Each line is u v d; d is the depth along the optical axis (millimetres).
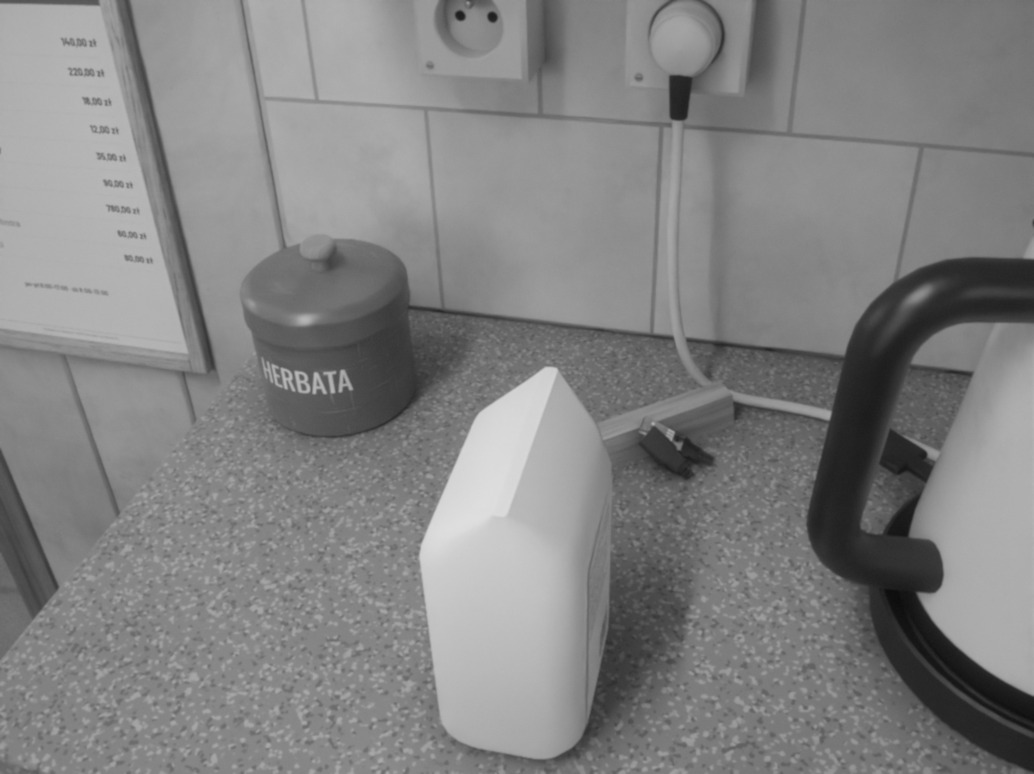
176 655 498
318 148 694
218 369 844
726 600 514
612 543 550
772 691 469
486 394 661
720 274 668
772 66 583
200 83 693
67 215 784
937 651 457
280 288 600
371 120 671
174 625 513
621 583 526
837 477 409
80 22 683
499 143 657
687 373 672
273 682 483
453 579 381
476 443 416
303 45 653
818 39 568
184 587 534
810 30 566
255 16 650
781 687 470
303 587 532
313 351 593
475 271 718
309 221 730
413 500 583
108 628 513
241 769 445
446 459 611
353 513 576
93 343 853
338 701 473
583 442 415
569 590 380
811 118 594
